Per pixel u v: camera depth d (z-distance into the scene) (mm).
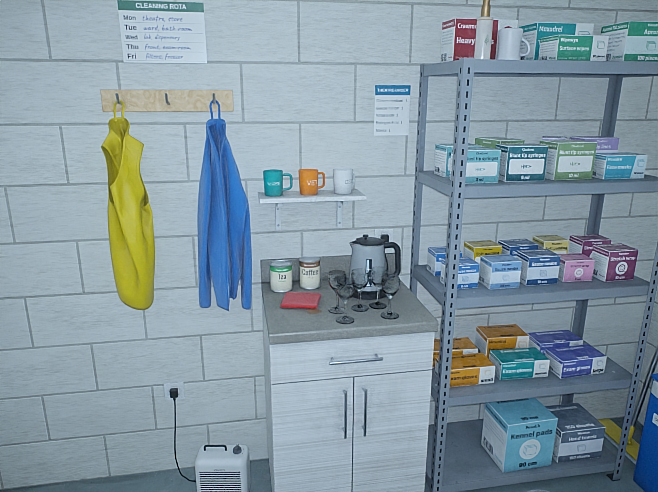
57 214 2022
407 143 2191
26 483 2319
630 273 2147
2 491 2297
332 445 1945
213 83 1988
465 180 1897
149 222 1980
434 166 2131
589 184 1918
